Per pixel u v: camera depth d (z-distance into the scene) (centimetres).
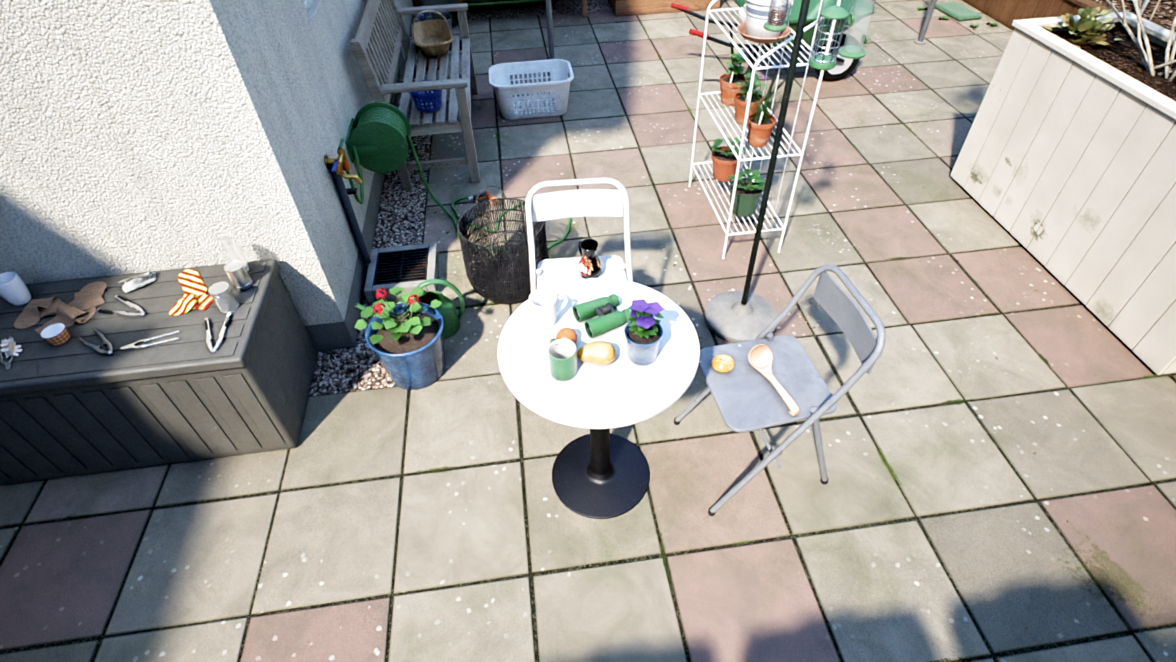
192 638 198.1
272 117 221.1
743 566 210.2
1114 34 312.6
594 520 223.4
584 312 189.1
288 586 209.1
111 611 205.0
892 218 348.3
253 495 234.4
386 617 201.1
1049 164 303.0
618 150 408.9
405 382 263.4
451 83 339.7
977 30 539.8
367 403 263.8
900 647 191.1
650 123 434.0
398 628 198.6
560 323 192.3
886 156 395.6
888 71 484.9
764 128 283.8
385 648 194.6
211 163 217.7
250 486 236.6
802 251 329.5
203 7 184.3
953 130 416.9
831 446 243.1
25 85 192.3
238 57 198.7
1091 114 278.0
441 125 357.2
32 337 216.0
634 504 226.5
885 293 304.9
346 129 316.4
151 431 227.8
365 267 323.9
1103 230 278.8
